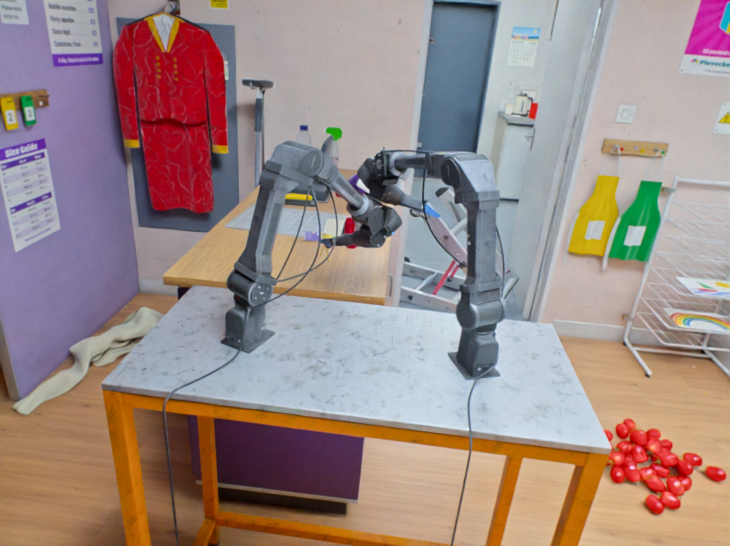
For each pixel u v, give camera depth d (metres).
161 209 2.904
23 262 2.176
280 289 1.431
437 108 6.231
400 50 2.559
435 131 6.339
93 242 2.677
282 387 0.960
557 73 3.082
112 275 2.895
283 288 1.429
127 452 0.999
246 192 2.927
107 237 2.806
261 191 1.019
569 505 0.939
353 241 1.355
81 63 2.434
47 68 2.207
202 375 0.978
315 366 1.029
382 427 0.908
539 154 3.307
